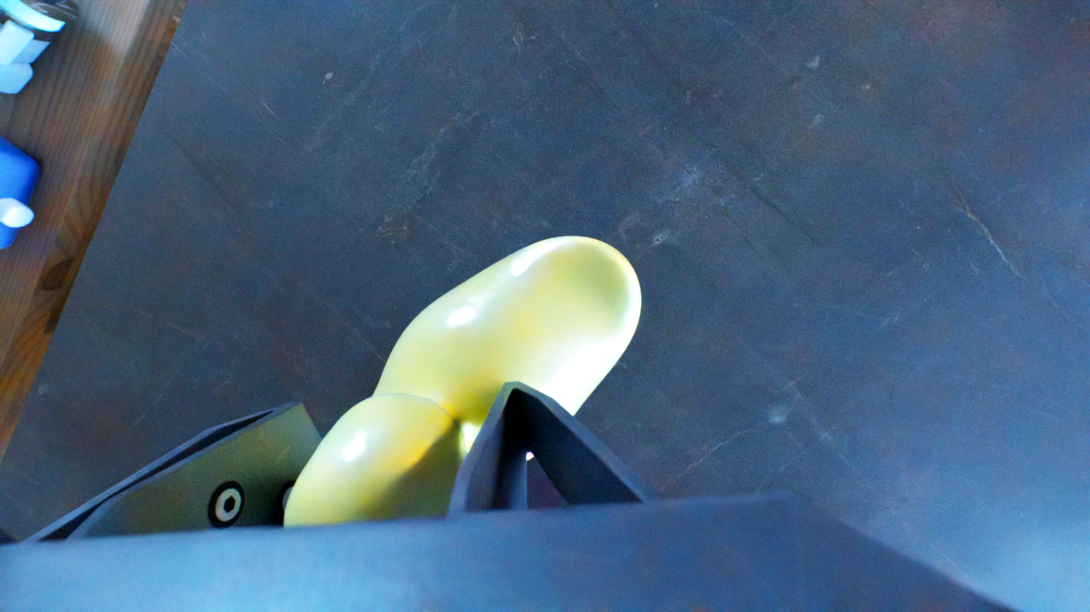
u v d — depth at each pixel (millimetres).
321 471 73
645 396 302
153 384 359
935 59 254
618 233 291
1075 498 272
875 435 284
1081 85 245
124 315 355
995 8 247
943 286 268
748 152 274
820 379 285
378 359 328
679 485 307
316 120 312
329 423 340
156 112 329
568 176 291
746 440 296
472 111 295
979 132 255
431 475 76
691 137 278
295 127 314
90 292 357
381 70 301
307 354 336
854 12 257
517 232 301
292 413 93
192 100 323
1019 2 245
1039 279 260
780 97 268
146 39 368
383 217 313
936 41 253
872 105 261
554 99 287
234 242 333
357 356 330
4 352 420
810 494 295
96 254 352
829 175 269
